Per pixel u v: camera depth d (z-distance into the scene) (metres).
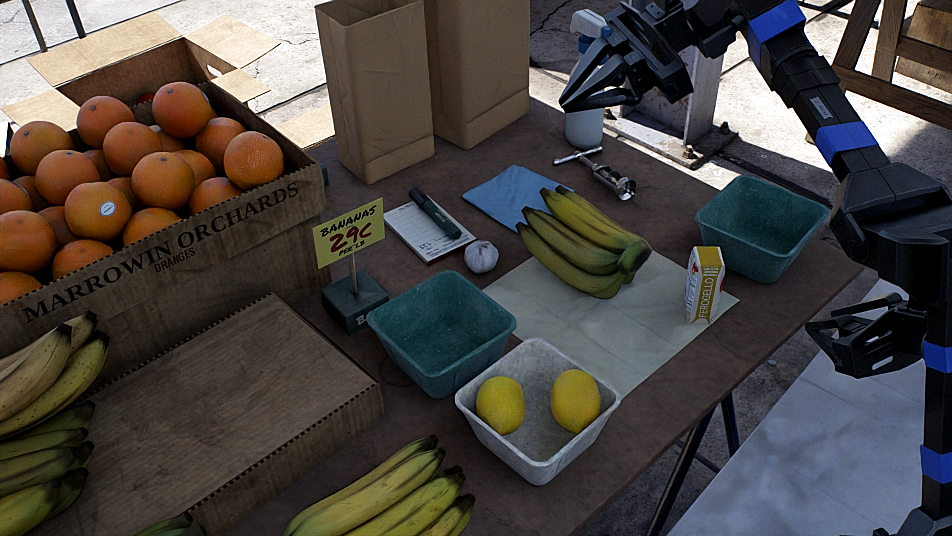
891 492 0.992
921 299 0.700
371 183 1.442
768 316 1.183
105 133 1.155
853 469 1.017
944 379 0.705
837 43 3.282
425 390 1.090
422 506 0.875
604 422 1.000
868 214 0.748
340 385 1.028
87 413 0.926
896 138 2.798
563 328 1.177
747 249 1.195
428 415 1.076
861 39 2.585
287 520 0.972
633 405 1.077
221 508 0.940
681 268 1.260
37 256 0.993
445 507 0.878
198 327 1.134
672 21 0.862
